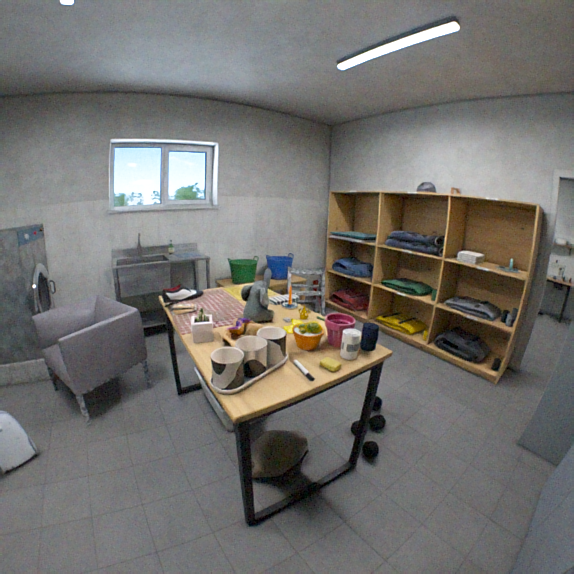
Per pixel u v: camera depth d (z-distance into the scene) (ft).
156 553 2.710
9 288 5.319
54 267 8.392
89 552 2.404
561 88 4.422
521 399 5.974
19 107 5.917
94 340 5.173
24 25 3.031
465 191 8.498
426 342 9.096
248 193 12.246
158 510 3.486
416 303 11.112
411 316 11.400
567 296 10.828
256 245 13.196
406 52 5.488
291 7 4.218
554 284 12.049
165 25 4.540
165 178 10.531
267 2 4.047
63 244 8.417
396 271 11.805
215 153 11.175
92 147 8.068
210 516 3.552
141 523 3.162
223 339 4.119
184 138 9.961
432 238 8.481
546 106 5.142
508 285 7.602
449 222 7.897
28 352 5.925
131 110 8.425
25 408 4.966
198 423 5.817
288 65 7.166
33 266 6.390
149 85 7.884
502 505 3.145
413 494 3.884
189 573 2.504
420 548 2.809
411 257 11.050
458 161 8.451
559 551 1.327
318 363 3.623
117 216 9.392
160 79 7.554
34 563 1.933
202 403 6.535
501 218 7.492
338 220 12.995
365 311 12.424
